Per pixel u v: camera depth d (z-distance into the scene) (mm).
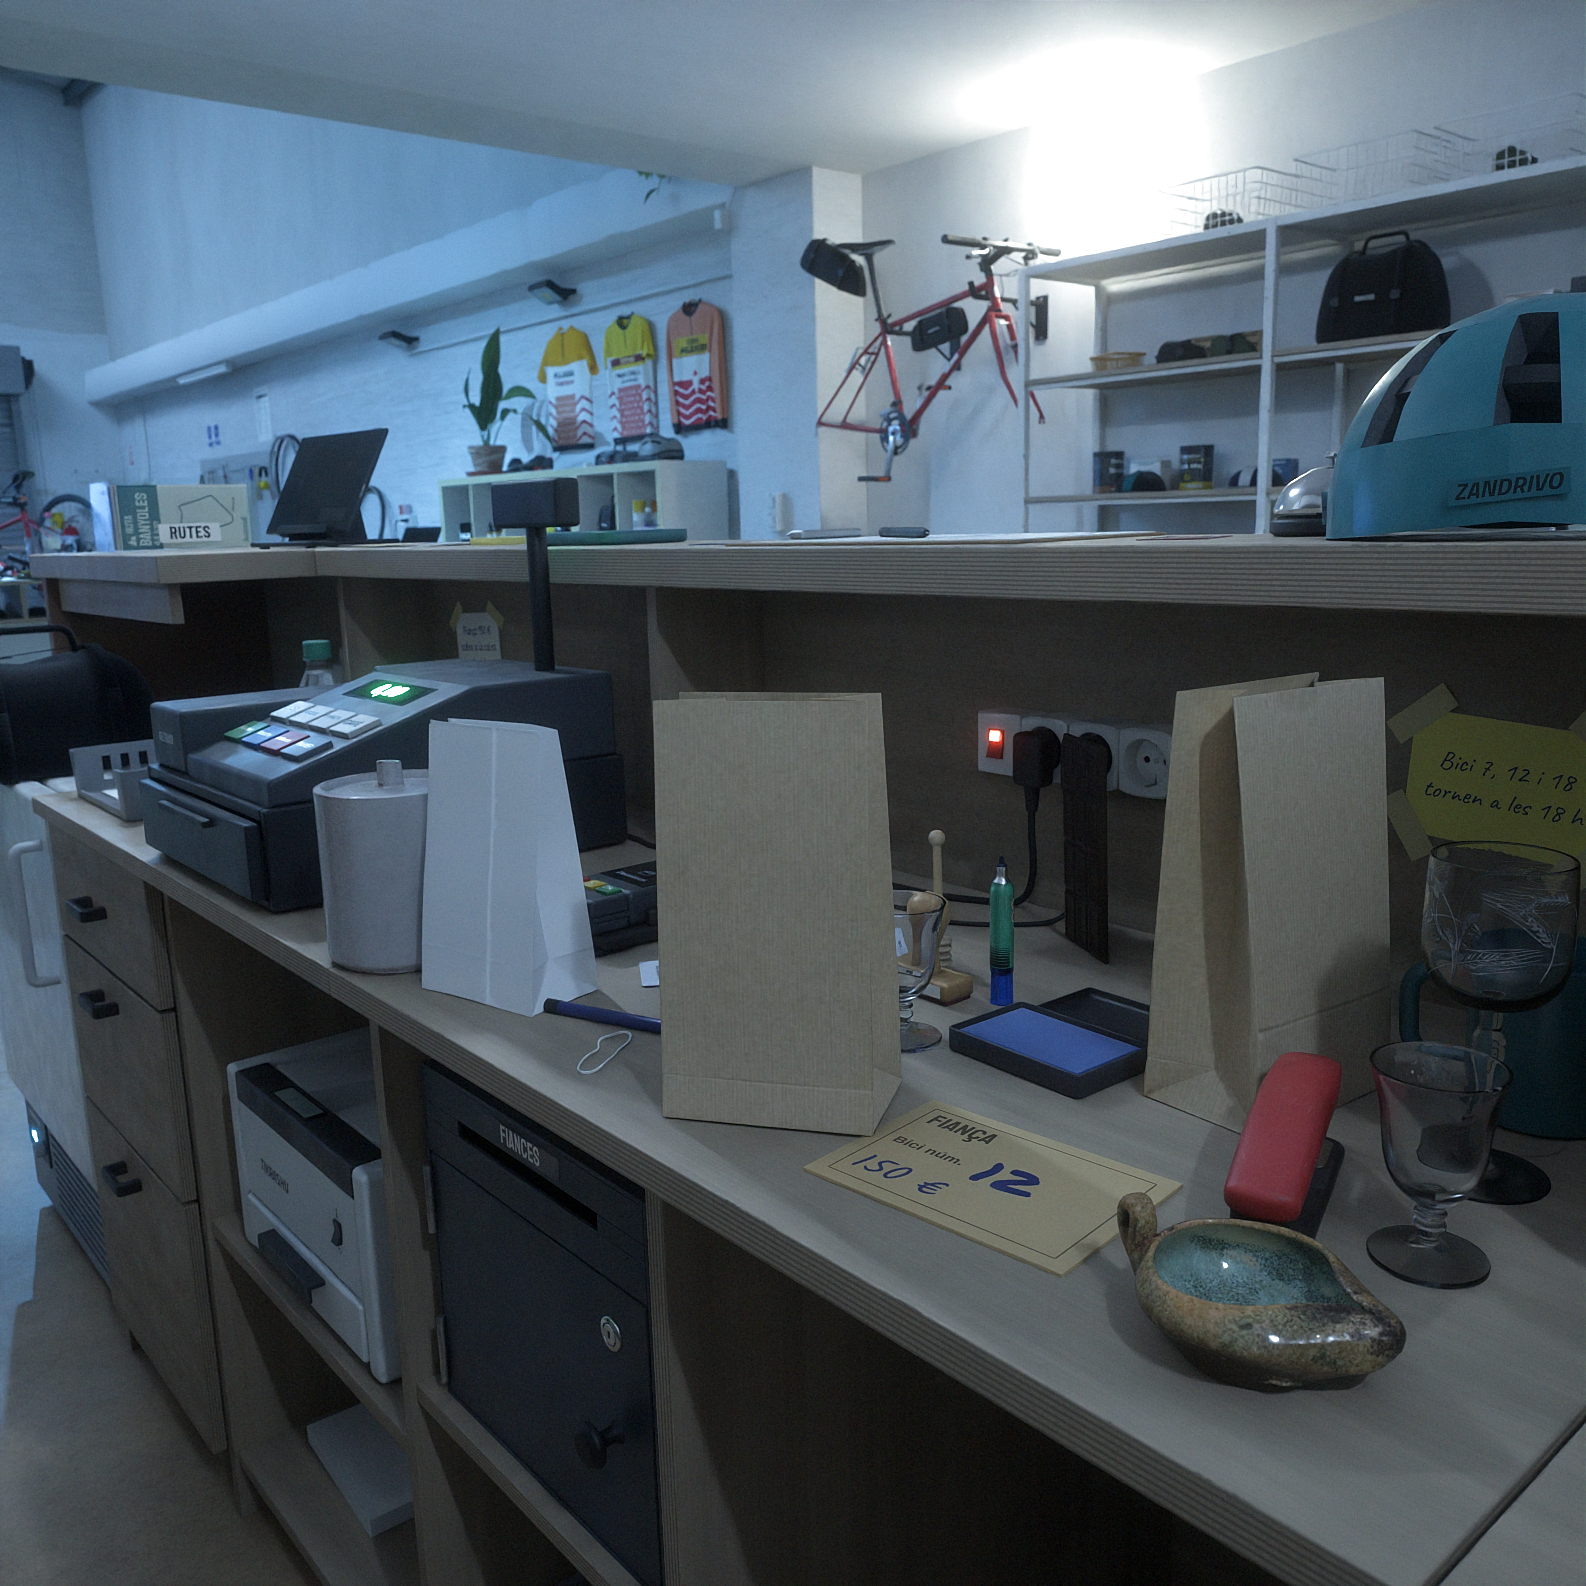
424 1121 1155
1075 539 1112
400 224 8887
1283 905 752
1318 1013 774
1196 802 771
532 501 1426
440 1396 1163
